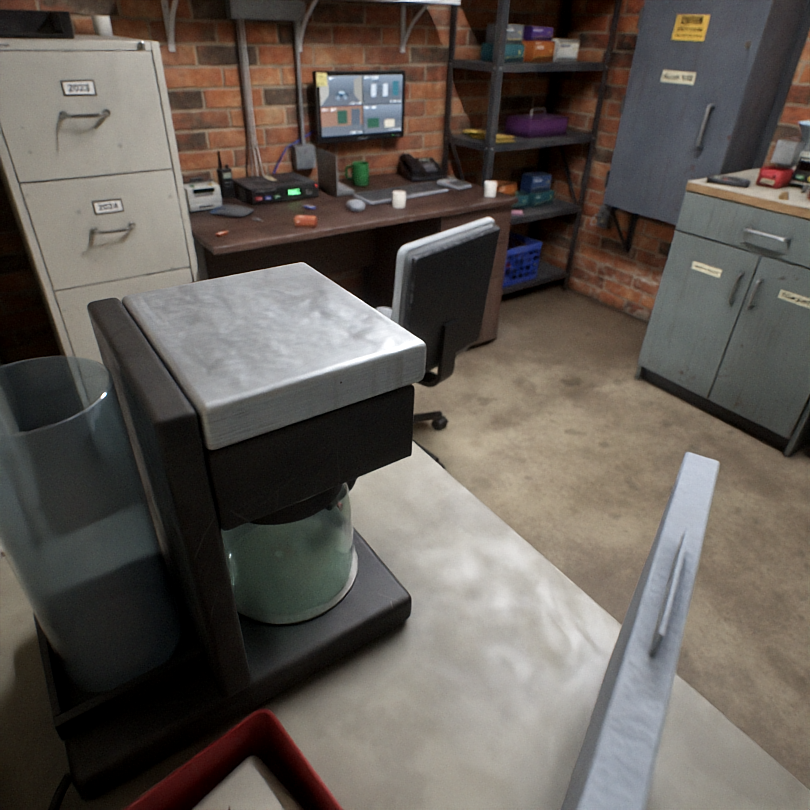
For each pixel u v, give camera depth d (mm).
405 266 1533
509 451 2258
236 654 431
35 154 1609
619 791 223
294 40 2412
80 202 1723
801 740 1360
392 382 391
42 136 1599
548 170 3557
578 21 3105
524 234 3752
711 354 2385
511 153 3378
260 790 385
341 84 2542
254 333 396
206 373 350
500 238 2693
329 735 466
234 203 2405
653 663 268
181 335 391
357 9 2516
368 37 2599
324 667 515
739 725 1386
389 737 466
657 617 289
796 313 2075
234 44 2312
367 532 653
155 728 432
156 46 1651
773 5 2165
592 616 567
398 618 539
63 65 1554
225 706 453
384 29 2623
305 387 351
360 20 2545
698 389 2479
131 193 1789
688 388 2517
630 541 1876
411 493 709
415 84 2834
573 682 509
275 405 344
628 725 244
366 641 526
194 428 321
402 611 537
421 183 2690
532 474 2145
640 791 223
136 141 1732
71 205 1714
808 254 1990
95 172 1709
